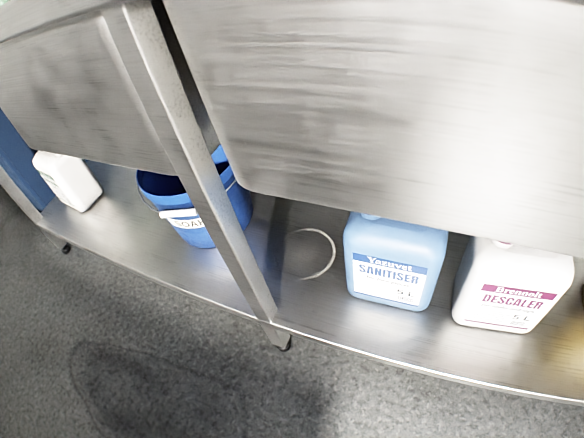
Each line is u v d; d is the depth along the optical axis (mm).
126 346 962
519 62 202
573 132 217
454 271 743
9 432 781
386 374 803
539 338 596
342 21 236
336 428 736
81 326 1029
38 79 450
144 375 892
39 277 1208
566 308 620
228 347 921
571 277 461
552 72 195
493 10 185
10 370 935
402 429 705
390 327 687
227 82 325
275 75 298
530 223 301
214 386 850
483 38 202
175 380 873
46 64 413
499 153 263
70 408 836
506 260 497
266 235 908
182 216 759
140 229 1002
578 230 278
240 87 324
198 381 865
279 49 275
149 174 870
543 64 194
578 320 595
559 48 180
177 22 291
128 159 520
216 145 526
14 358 967
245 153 397
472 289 555
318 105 305
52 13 269
